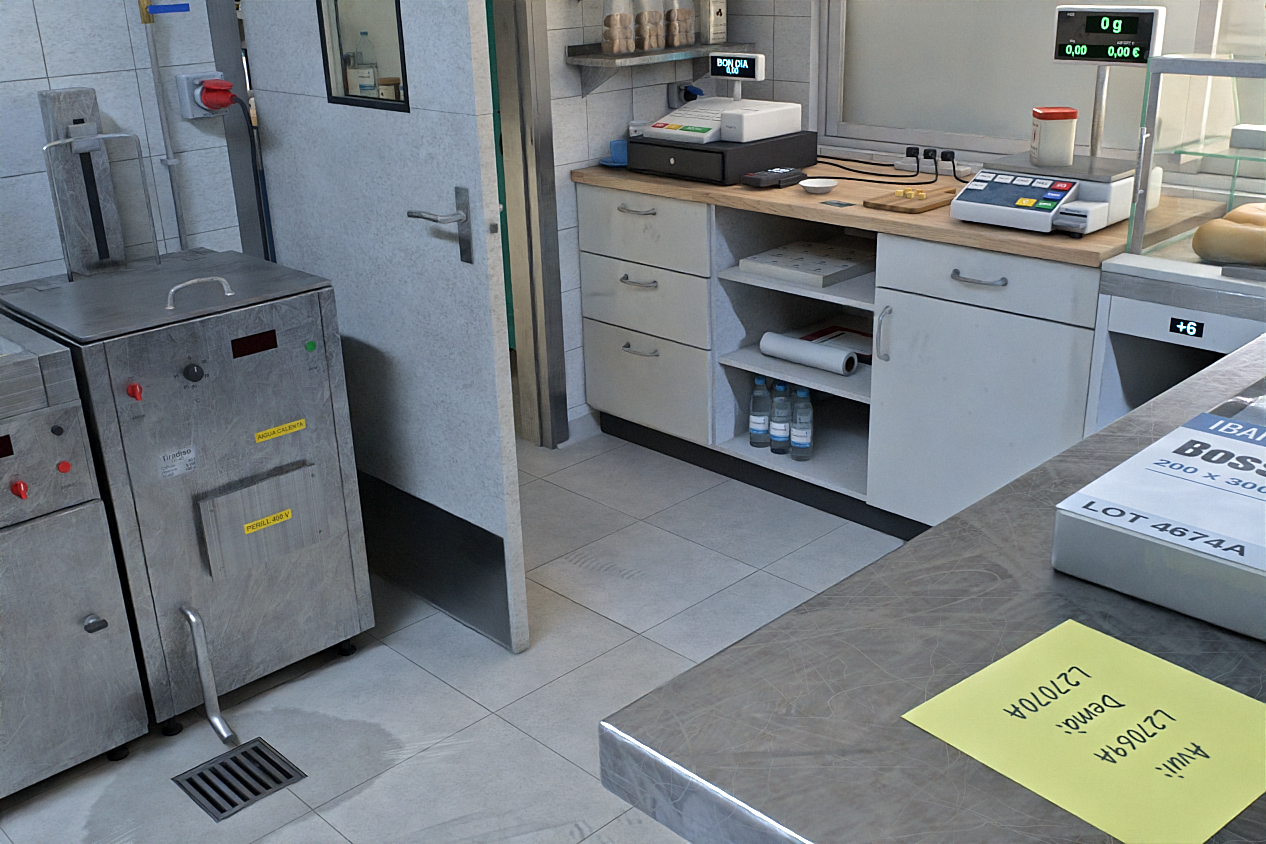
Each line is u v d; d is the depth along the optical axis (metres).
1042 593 0.387
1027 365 2.958
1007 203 2.942
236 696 2.833
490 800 2.463
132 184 2.960
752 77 3.762
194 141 3.040
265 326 2.571
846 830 0.288
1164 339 2.680
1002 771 0.306
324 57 2.824
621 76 3.958
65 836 2.402
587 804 2.443
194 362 2.481
